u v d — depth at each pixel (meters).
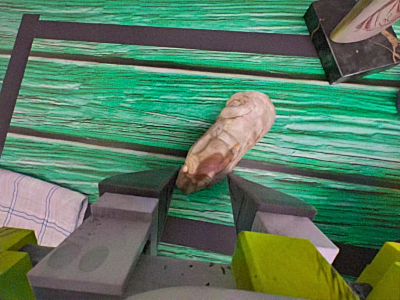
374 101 0.168
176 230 0.168
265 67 0.183
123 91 0.195
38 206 0.175
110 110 0.193
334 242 0.154
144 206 0.051
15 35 0.221
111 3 0.214
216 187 0.170
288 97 0.176
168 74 0.193
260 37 0.188
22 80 0.210
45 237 0.171
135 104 0.191
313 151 0.167
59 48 0.211
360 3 0.130
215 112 0.181
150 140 0.184
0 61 0.217
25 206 0.177
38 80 0.208
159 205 0.058
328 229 0.156
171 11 0.204
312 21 0.175
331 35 0.160
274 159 0.169
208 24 0.197
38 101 0.204
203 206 0.169
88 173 0.185
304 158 0.166
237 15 0.195
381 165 0.159
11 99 0.207
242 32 0.191
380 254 0.051
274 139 0.172
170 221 0.170
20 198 0.178
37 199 0.174
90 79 0.201
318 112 0.171
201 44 0.194
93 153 0.188
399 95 0.163
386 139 0.162
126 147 0.185
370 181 0.158
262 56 0.185
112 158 0.185
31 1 0.226
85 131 0.192
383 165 0.159
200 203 0.170
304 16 0.184
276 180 0.166
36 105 0.203
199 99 0.185
